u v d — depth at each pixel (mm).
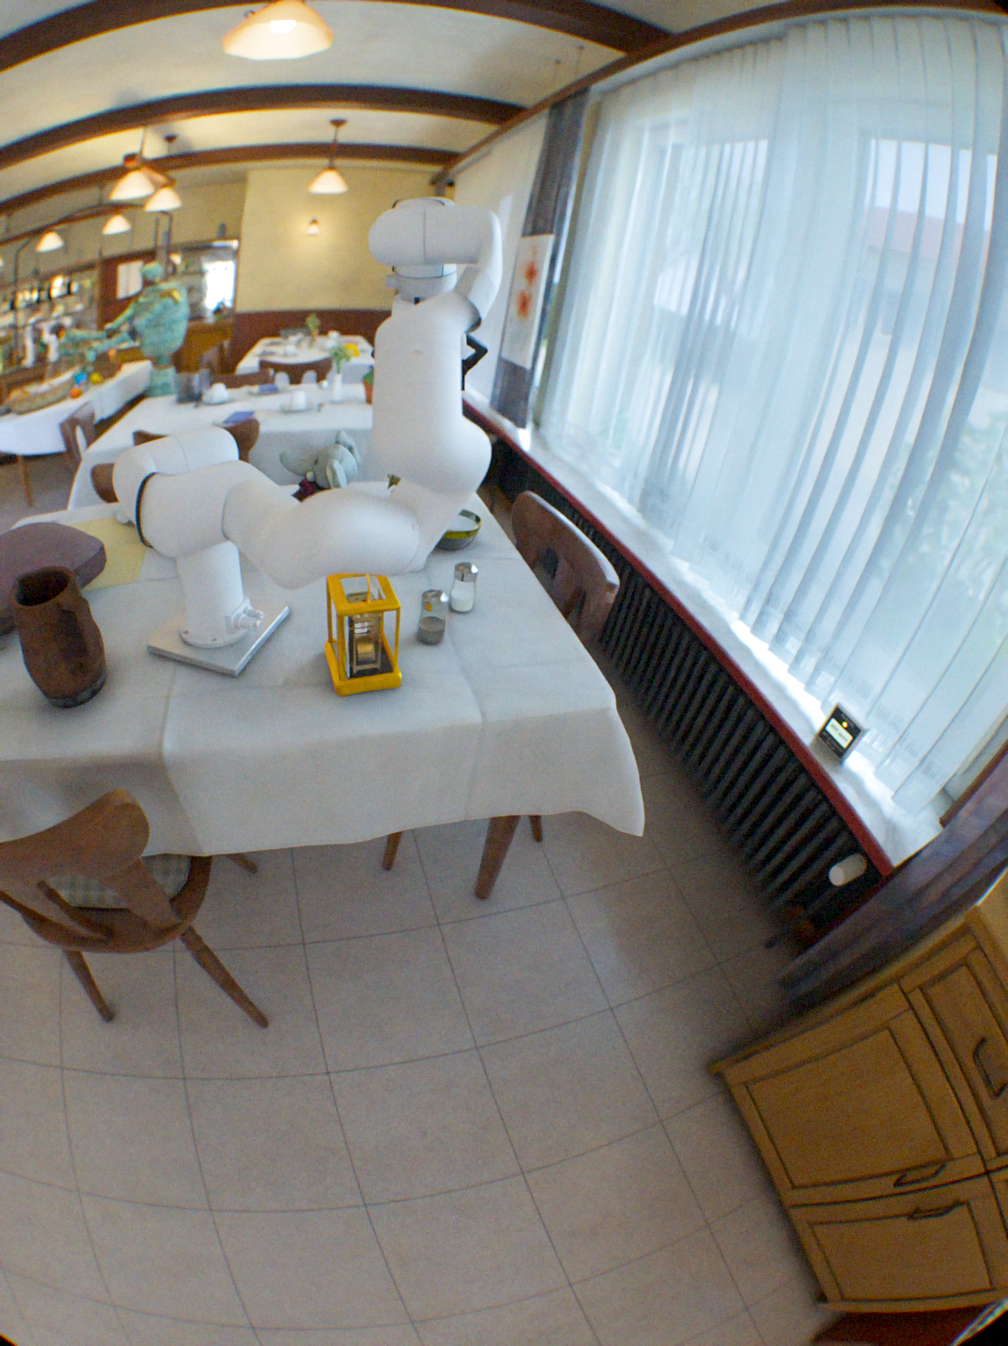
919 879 755
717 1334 315
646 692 1707
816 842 1025
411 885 1293
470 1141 796
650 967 1172
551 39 1085
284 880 1238
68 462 3236
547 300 2021
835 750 977
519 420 2419
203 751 623
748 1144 769
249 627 747
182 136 2020
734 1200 648
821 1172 519
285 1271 459
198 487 514
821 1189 497
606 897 1330
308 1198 626
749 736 1314
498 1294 482
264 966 1046
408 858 1355
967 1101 319
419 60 1379
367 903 1233
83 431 1835
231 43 532
